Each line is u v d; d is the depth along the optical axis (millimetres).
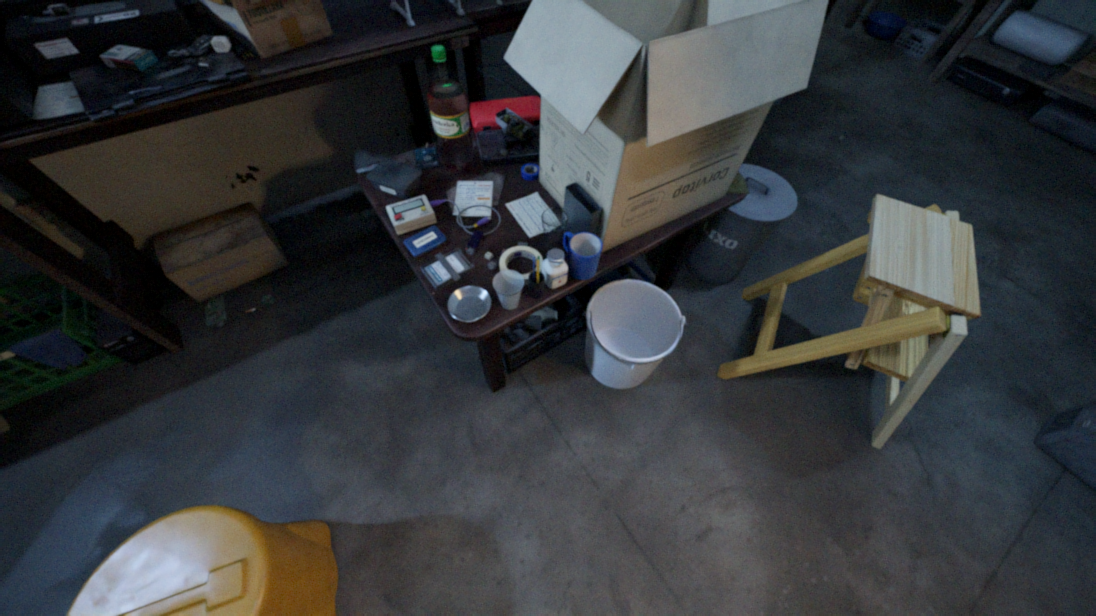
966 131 2448
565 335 1524
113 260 1315
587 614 1090
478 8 1242
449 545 1165
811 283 1751
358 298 1617
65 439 1282
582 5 728
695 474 1299
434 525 1191
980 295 1751
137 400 1359
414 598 1095
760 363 1334
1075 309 1729
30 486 1206
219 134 1445
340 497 1222
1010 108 2615
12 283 1334
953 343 942
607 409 1406
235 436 1308
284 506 1203
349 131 1692
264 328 1527
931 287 966
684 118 755
